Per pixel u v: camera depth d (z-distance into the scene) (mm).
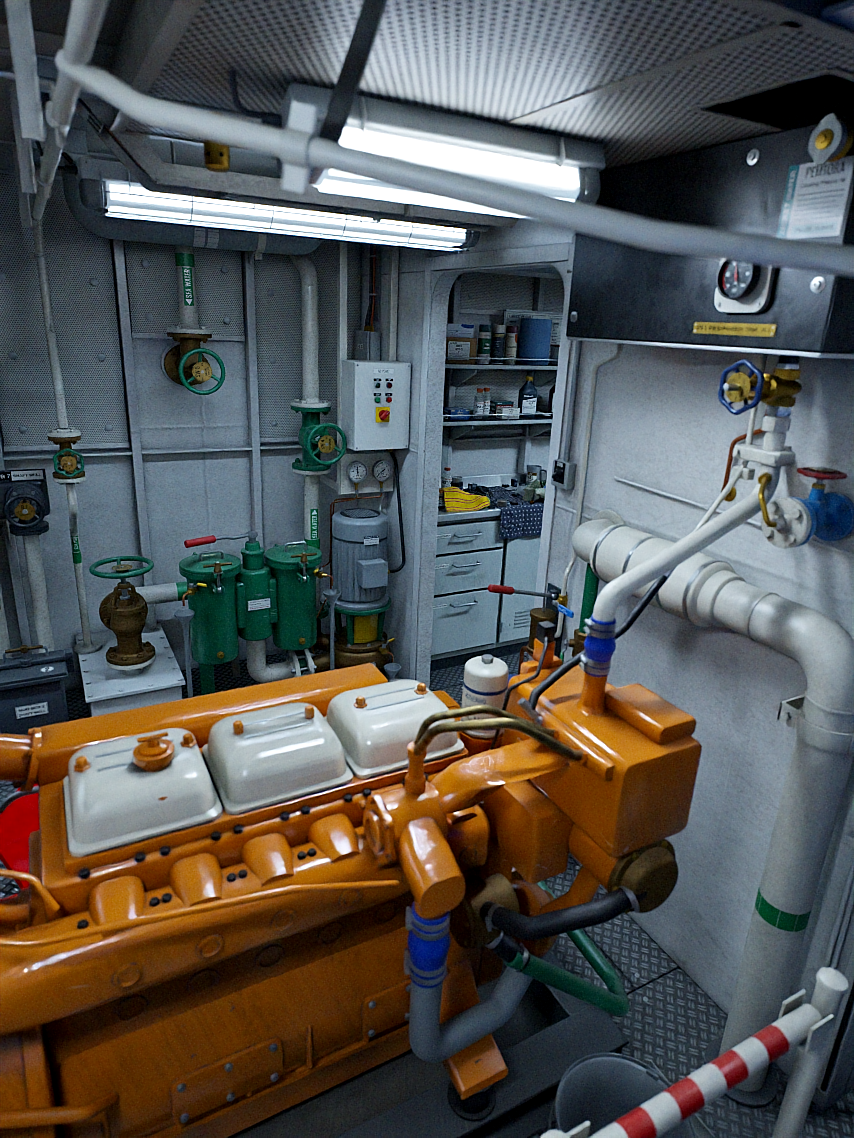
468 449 4209
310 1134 1636
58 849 1286
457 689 3722
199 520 3585
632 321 1681
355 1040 1621
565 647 2228
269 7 894
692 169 1485
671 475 1956
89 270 3013
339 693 1747
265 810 1378
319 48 1023
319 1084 1666
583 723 1396
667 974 2129
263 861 1321
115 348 3148
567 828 1487
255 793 1373
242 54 1062
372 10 831
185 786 1311
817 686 1475
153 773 1312
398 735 1509
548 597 2502
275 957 1471
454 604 3759
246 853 1346
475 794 1349
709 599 1684
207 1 886
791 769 1561
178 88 1241
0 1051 1214
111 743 1395
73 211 2526
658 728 1331
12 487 2816
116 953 1169
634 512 2096
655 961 2171
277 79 1168
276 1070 1490
